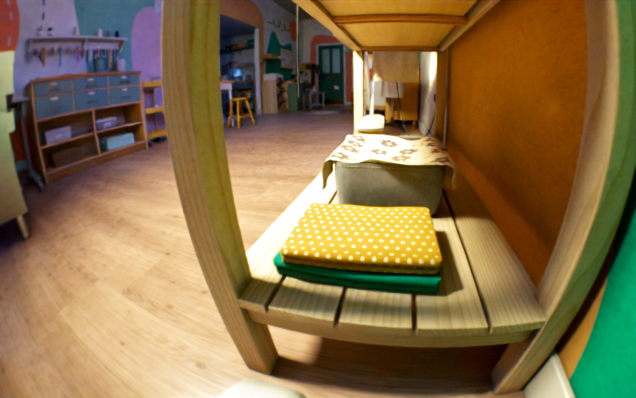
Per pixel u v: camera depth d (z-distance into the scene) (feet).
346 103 26.685
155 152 6.937
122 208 3.030
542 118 1.299
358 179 1.621
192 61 0.685
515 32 1.560
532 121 1.430
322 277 1.069
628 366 0.351
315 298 0.986
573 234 0.689
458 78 3.551
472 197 1.970
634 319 0.424
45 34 3.299
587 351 0.599
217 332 1.385
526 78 1.478
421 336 0.877
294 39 23.559
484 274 1.077
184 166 0.783
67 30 4.117
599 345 0.546
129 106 7.211
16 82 2.642
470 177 2.913
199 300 1.652
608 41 0.484
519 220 1.558
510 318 0.790
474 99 2.775
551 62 1.142
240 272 0.988
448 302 0.934
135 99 6.774
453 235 1.445
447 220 1.629
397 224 1.271
